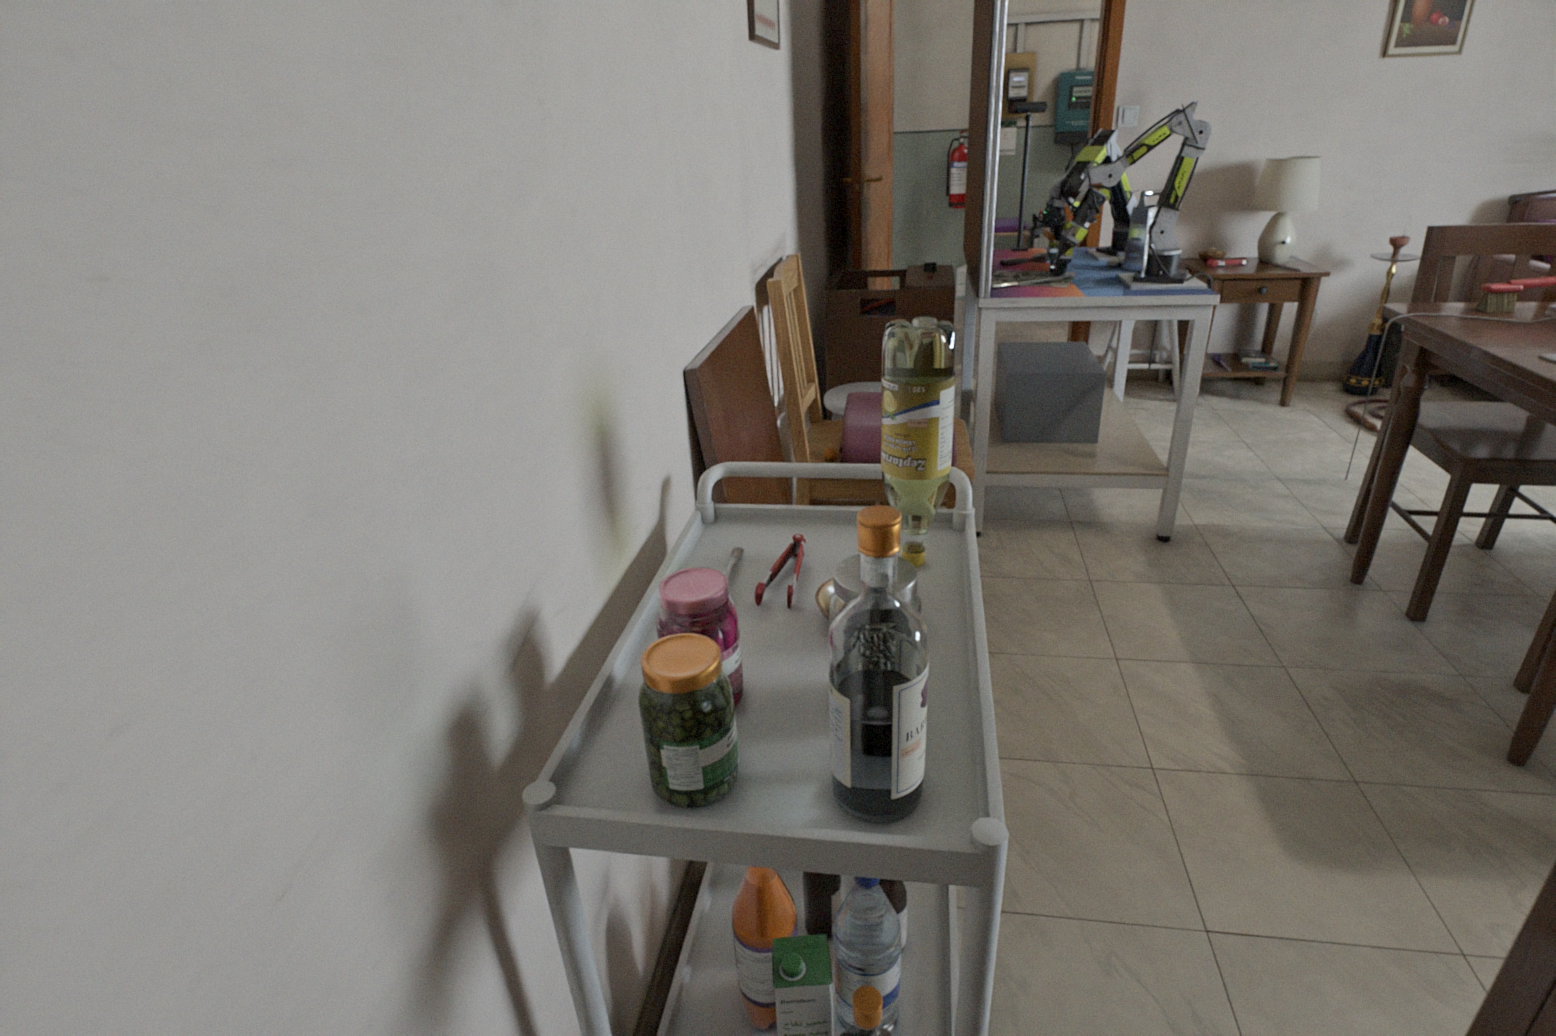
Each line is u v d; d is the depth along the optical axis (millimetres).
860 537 629
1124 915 1447
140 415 413
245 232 474
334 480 555
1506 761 1724
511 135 777
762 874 1077
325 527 548
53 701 374
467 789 734
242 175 471
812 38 2711
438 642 684
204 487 453
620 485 1093
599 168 988
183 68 430
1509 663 2014
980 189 2348
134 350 409
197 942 455
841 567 809
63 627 378
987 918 690
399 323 619
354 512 576
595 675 1026
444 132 668
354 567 578
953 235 6077
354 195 565
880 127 3488
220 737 468
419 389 647
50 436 370
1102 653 2137
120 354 402
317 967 550
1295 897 1460
